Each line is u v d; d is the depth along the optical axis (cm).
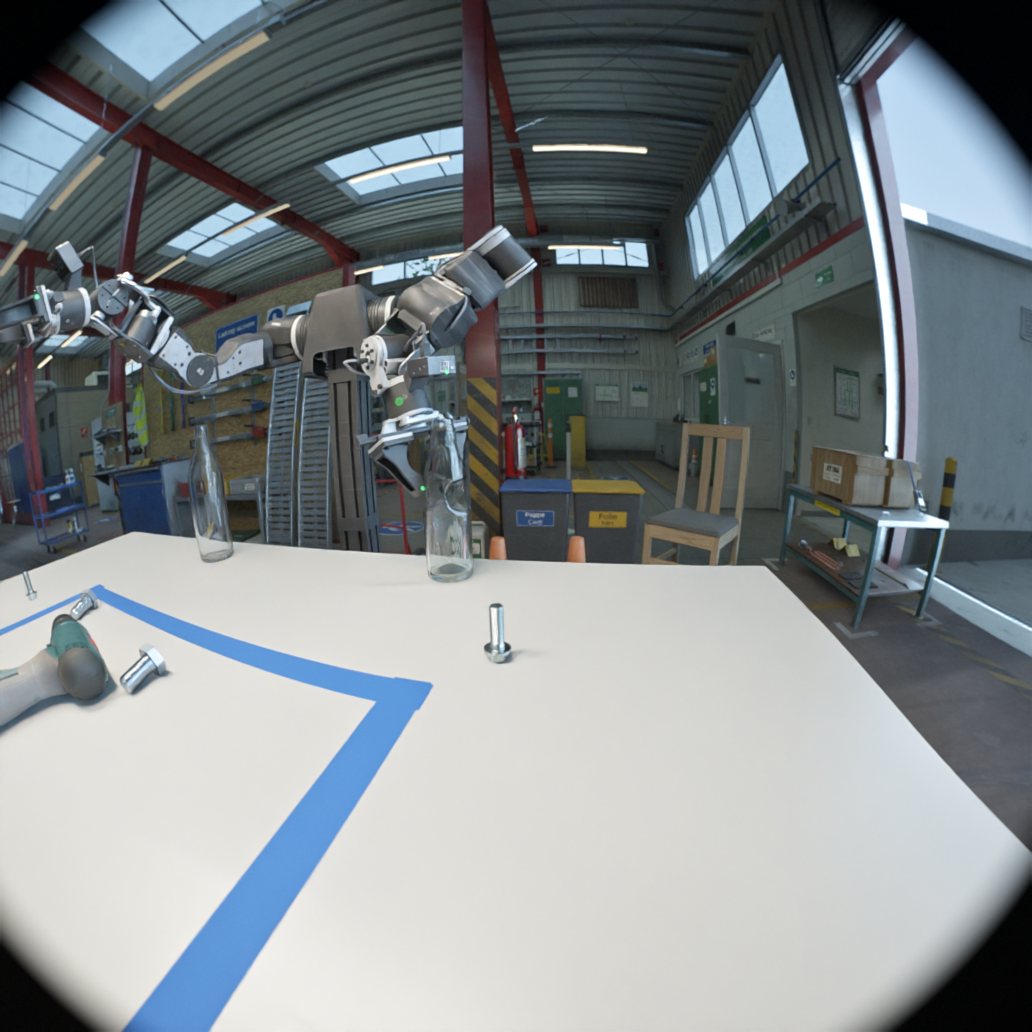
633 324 857.2
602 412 925.9
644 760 20.9
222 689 26.8
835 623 158.0
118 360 329.0
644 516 400.6
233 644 34.0
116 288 32.6
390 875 13.6
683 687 27.5
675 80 273.1
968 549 189.3
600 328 872.2
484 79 186.8
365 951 9.2
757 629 34.0
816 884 9.1
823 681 23.8
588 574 51.7
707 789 17.4
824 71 129.8
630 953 8.9
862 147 129.1
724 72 234.4
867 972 5.0
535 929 10.8
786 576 226.3
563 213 763.6
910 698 89.0
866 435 337.6
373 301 63.2
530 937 10.4
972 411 163.7
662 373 875.3
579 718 25.7
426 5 185.2
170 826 12.9
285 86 261.3
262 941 8.5
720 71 234.7
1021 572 149.6
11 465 473.1
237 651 32.9
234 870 11.7
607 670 31.1
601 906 11.6
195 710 23.5
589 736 23.8
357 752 22.3
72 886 7.3
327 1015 6.3
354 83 283.6
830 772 15.2
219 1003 5.6
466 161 215.6
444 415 768.9
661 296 805.8
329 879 12.8
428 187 628.1
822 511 374.6
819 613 171.8
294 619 40.3
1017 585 134.3
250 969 7.2
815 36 119.1
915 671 101.5
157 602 41.5
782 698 23.5
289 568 55.9
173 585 47.6
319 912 10.8
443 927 10.9
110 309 32.8
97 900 7.3
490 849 15.6
